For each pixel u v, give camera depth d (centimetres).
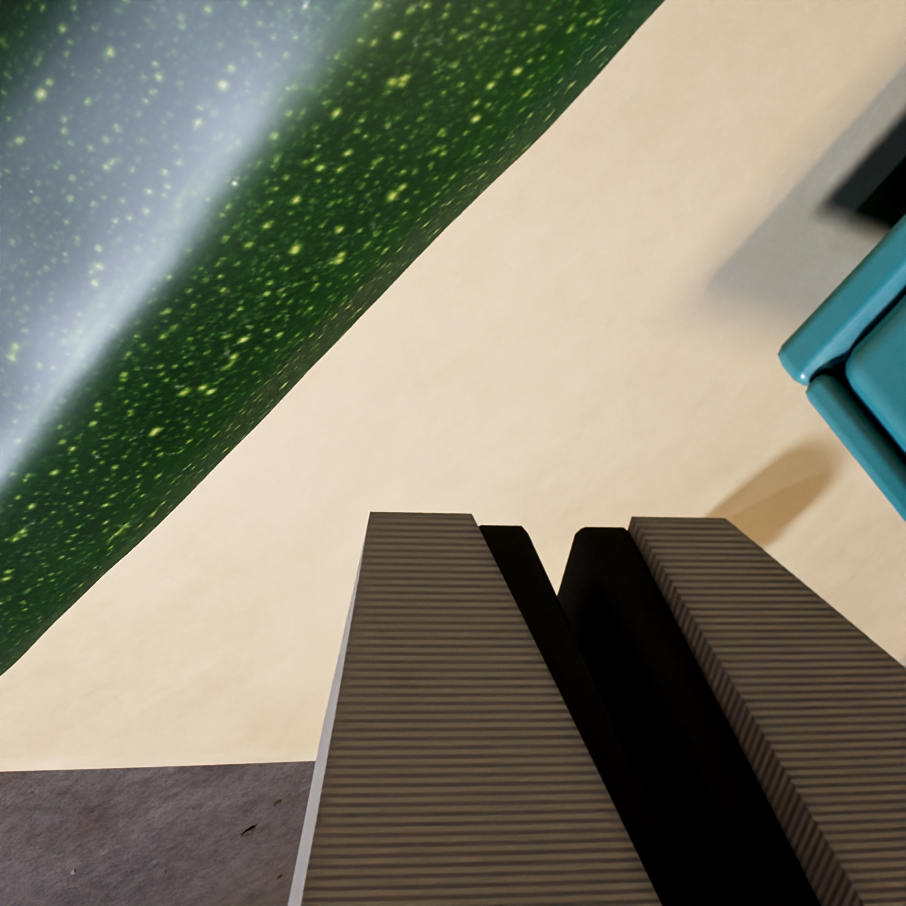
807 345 21.2
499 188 19.2
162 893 225.9
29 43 10.4
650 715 5.7
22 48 10.4
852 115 20.9
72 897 215.8
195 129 10.3
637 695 5.9
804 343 21.2
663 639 5.9
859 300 20.7
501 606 5.9
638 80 18.8
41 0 10.2
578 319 21.7
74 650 22.5
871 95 20.8
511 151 11.3
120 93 10.3
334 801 5.0
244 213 10.6
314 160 10.4
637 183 20.1
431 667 5.6
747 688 5.6
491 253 20.0
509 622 5.8
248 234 10.8
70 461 12.1
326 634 24.9
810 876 5.1
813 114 20.6
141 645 23.1
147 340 11.3
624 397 23.5
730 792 5.3
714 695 5.8
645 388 23.6
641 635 5.9
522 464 23.7
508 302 20.8
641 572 6.2
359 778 5.1
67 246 11.0
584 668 5.8
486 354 21.4
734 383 24.6
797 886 5.0
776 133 20.5
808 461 27.5
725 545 6.3
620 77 18.6
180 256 10.8
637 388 23.5
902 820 5.1
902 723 5.5
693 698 5.7
